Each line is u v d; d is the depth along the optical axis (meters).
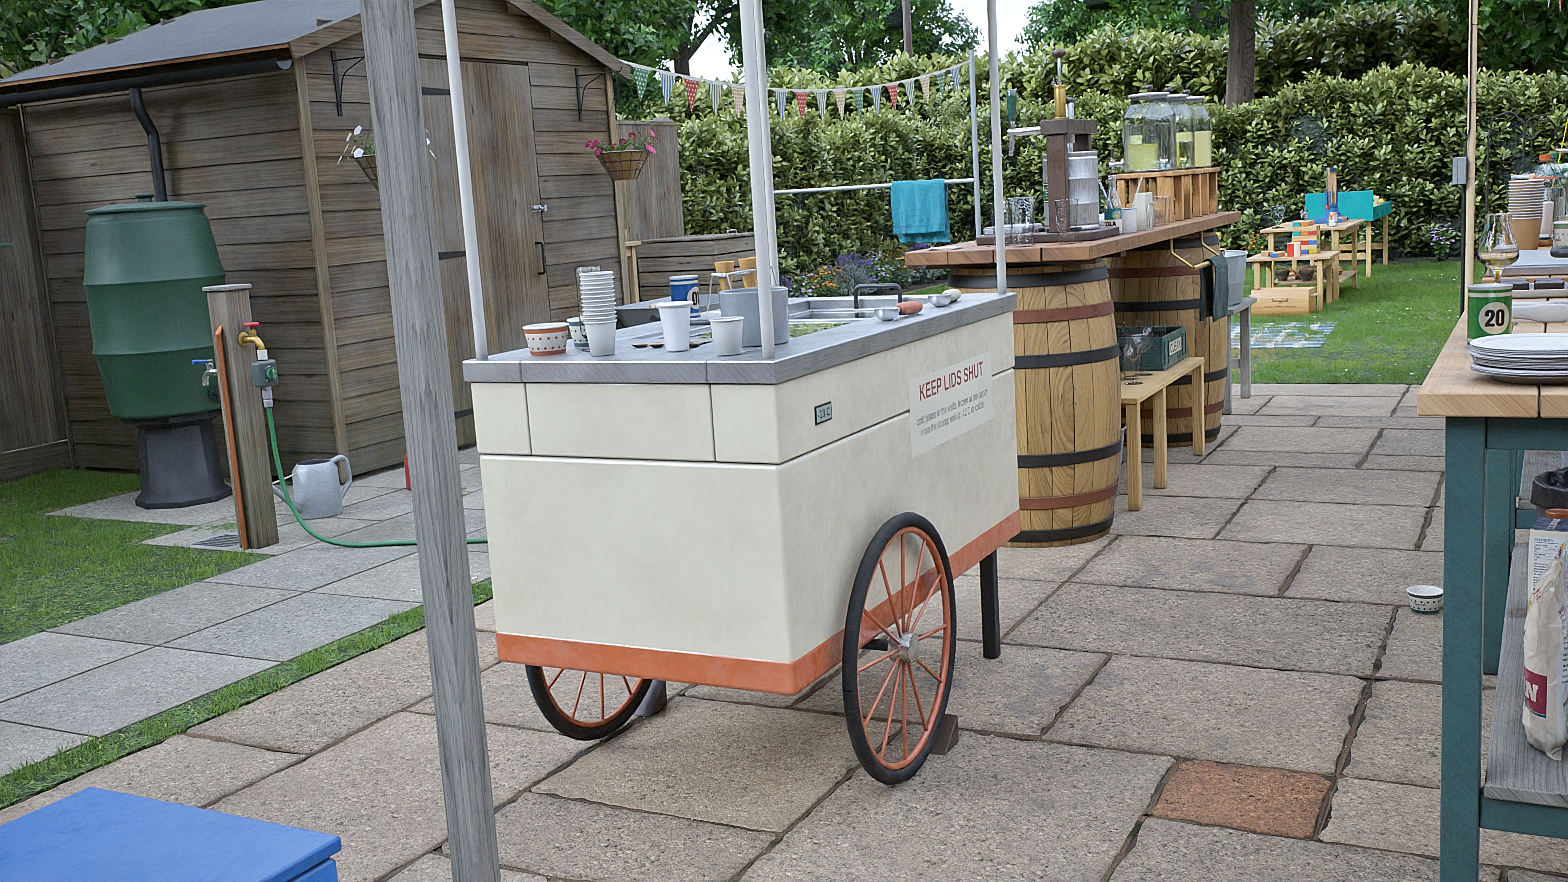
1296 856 2.538
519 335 7.692
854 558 2.806
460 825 2.069
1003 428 3.547
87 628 4.469
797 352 2.586
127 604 4.735
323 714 3.577
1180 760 2.987
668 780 3.040
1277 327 10.250
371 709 3.592
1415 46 20.997
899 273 16.010
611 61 8.232
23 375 7.270
